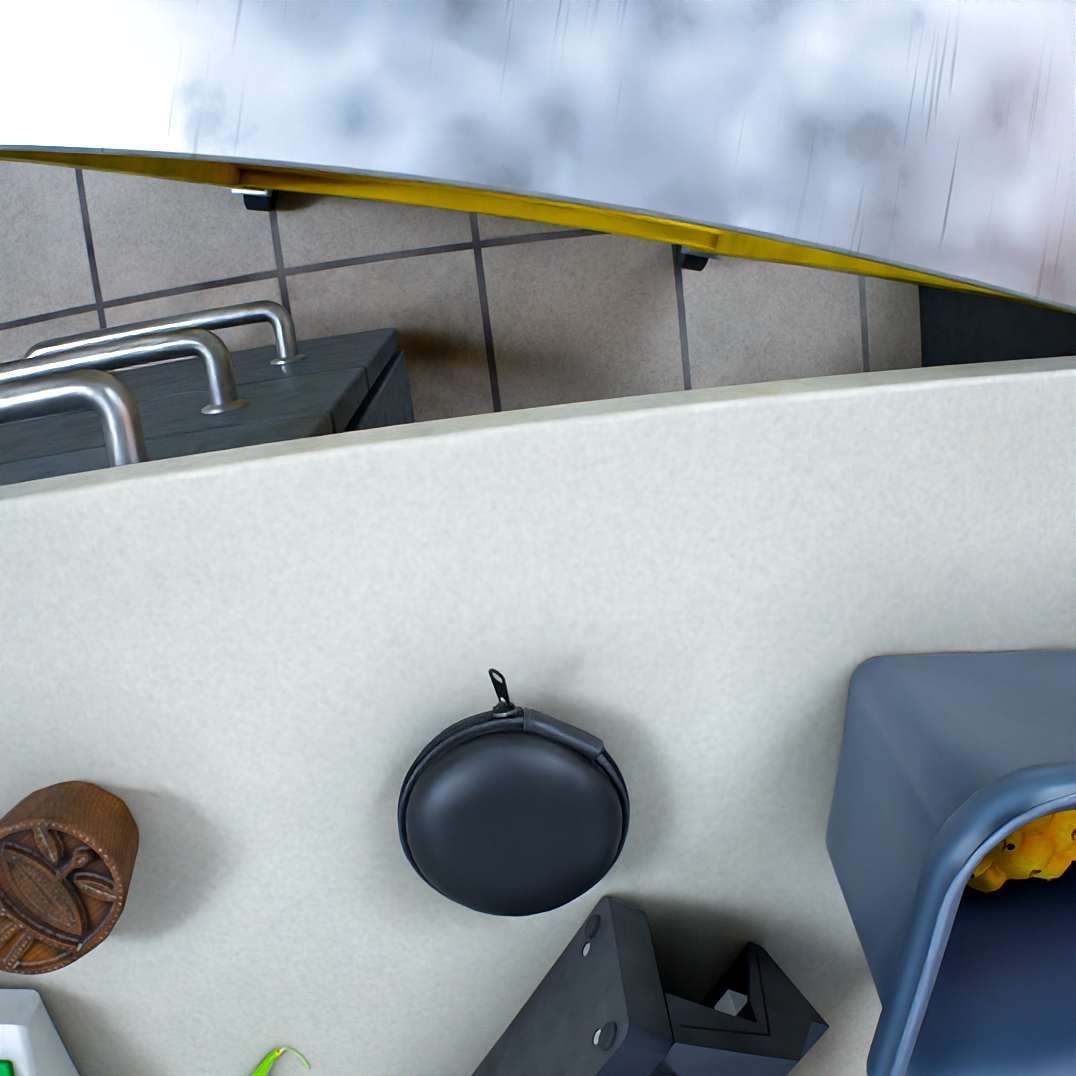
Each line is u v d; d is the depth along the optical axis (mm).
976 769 253
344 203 991
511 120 297
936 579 341
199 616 331
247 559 326
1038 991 290
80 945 335
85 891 323
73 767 348
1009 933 318
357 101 293
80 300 1004
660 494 326
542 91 295
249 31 283
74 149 292
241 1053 396
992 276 319
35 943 335
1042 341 797
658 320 1047
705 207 309
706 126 301
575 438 319
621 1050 302
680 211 309
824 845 374
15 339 1012
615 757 356
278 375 730
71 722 342
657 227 820
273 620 333
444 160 300
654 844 369
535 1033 367
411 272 1018
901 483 329
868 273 501
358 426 631
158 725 344
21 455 555
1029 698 306
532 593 334
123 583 326
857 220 312
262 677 339
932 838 256
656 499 326
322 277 1014
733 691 350
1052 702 302
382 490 321
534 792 319
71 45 280
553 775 320
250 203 933
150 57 284
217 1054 396
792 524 331
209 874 365
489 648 340
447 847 324
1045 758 256
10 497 317
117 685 338
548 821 322
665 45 292
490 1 285
